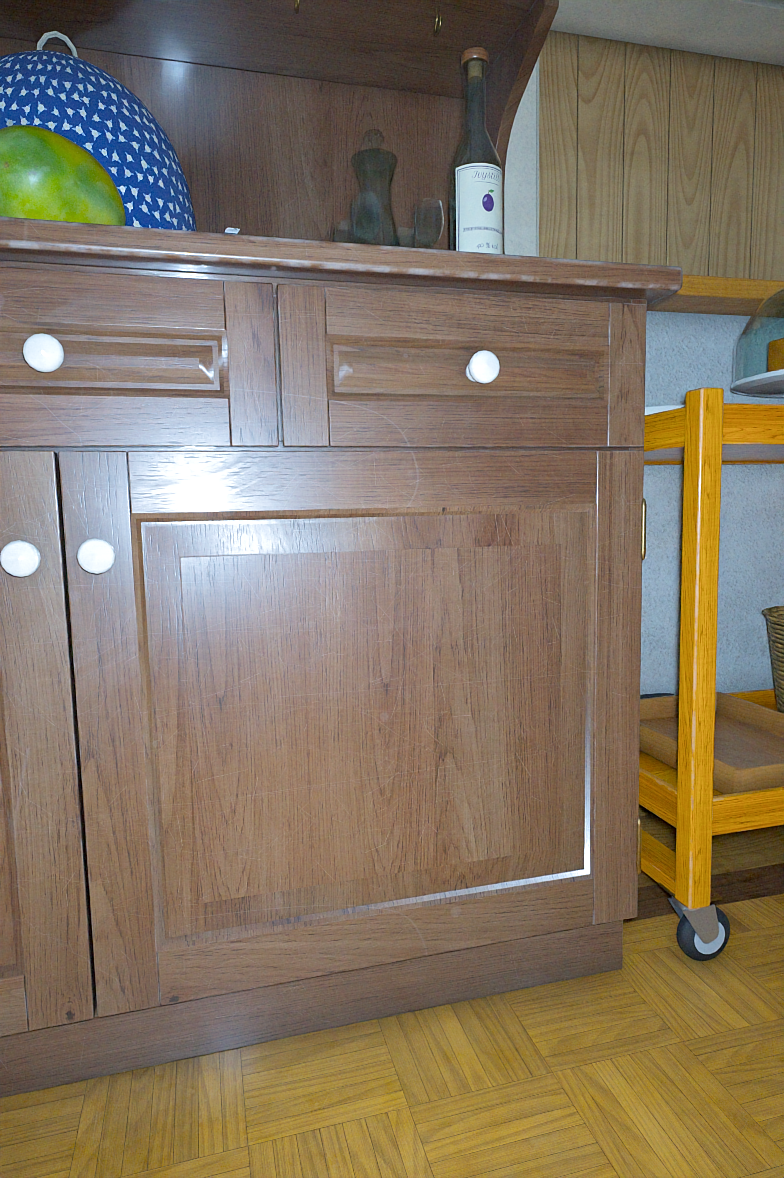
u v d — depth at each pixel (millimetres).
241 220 1129
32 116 815
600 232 1482
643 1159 695
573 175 1455
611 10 1355
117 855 741
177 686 743
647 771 1112
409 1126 736
